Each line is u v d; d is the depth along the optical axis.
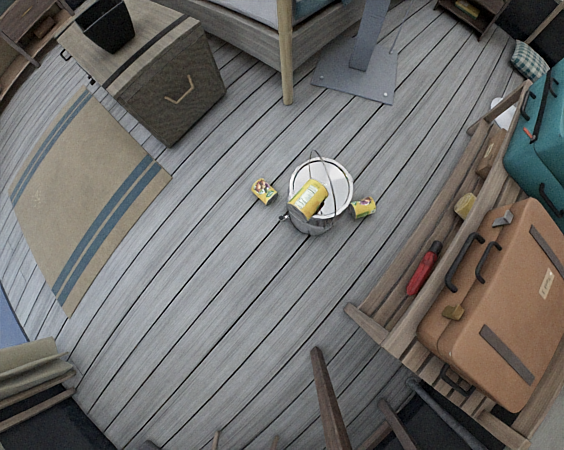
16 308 0.942
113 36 0.592
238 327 0.942
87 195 1.034
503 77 1.160
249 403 0.890
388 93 1.099
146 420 0.864
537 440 0.306
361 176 1.040
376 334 0.562
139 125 1.097
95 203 1.026
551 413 0.324
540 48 1.099
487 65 1.172
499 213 0.478
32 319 0.930
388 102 1.090
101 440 0.790
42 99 1.174
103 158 1.065
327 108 1.096
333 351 0.923
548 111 0.425
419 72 1.141
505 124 1.071
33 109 1.163
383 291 0.815
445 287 0.504
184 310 0.952
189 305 0.956
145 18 0.686
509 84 1.151
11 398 0.478
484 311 0.361
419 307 0.509
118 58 0.651
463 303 0.409
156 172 1.045
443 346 0.383
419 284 0.772
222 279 0.973
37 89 1.198
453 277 0.501
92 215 1.016
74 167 1.062
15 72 1.107
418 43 1.183
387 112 1.094
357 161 1.051
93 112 1.118
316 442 0.855
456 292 0.453
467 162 0.893
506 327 0.355
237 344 0.930
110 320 0.941
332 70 1.122
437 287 0.515
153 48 0.651
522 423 0.334
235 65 1.148
